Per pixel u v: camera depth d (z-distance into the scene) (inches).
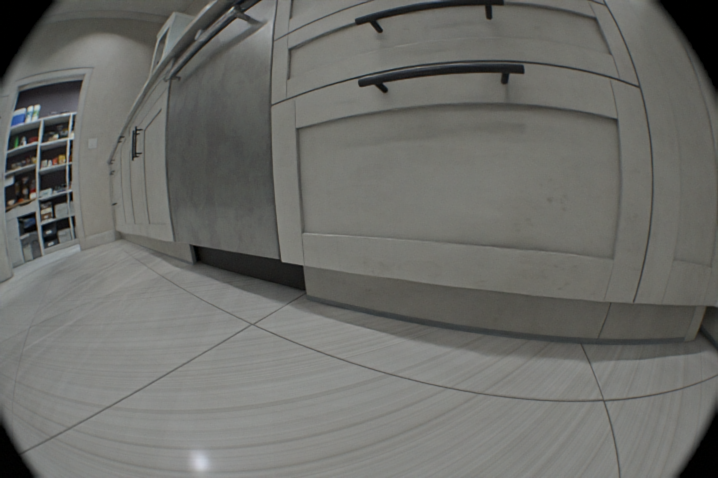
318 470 6.36
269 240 18.29
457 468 5.91
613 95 5.17
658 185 4.91
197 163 21.46
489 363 11.51
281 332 16.04
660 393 3.59
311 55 12.54
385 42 10.30
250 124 16.40
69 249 62.98
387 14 8.08
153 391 8.75
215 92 17.76
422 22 8.94
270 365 12.49
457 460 6.27
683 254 4.34
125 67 50.99
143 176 32.74
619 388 6.07
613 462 2.66
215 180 20.27
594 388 7.07
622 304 8.86
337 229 15.09
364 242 14.06
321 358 13.28
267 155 16.27
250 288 23.77
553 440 5.56
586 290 8.52
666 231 5.03
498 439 6.71
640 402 4.29
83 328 12.21
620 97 4.92
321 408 9.58
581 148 7.40
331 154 13.91
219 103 17.76
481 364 11.57
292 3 11.63
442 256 12.07
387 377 11.54
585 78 5.78
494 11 6.85
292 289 23.46
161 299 20.34
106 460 3.31
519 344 12.56
